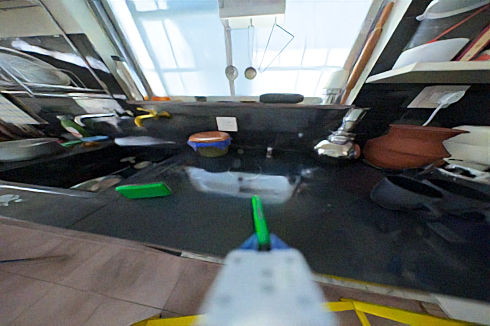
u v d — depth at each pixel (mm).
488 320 367
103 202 278
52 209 257
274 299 75
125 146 703
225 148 546
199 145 454
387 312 333
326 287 547
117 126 725
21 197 287
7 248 663
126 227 223
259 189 335
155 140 765
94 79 543
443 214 268
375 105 464
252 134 633
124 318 456
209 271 591
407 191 226
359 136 560
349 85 449
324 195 318
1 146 475
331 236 216
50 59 509
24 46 487
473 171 252
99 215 246
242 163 487
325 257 186
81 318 454
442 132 325
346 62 453
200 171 420
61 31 431
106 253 652
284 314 67
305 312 67
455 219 257
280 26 409
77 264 605
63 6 391
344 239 212
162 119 645
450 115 454
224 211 262
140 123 491
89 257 634
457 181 273
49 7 397
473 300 147
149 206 271
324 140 453
